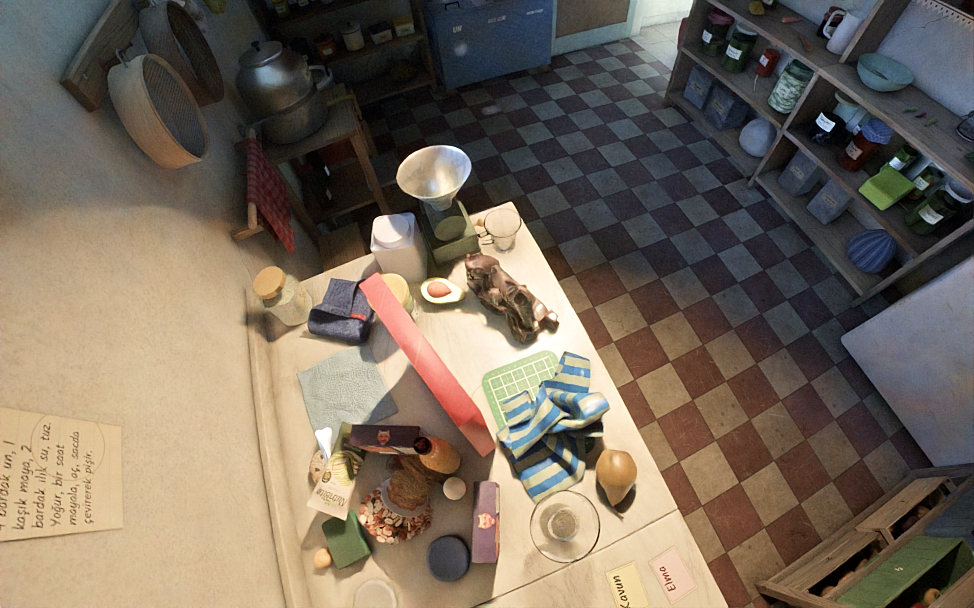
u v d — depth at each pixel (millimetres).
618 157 2326
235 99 1254
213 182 919
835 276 1835
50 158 440
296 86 1218
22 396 324
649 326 1780
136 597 357
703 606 595
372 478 746
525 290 769
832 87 1590
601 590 625
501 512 704
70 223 447
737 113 2153
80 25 558
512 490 723
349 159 2032
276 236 1110
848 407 1511
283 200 1214
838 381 1572
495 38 2461
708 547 1317
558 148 2389
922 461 1365
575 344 858
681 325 1770
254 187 987
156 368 530
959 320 1099
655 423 1567
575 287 1903
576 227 2077
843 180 1564
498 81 2809
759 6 1657
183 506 479
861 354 1522
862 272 1702
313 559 674
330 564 669
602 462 681
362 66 2646
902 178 1458
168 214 685
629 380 1665
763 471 1428
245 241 1013
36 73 447
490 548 565
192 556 456
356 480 704
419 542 684
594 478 722
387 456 767
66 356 387
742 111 2149
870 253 1623
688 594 607
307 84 1260
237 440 669
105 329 457
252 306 892
